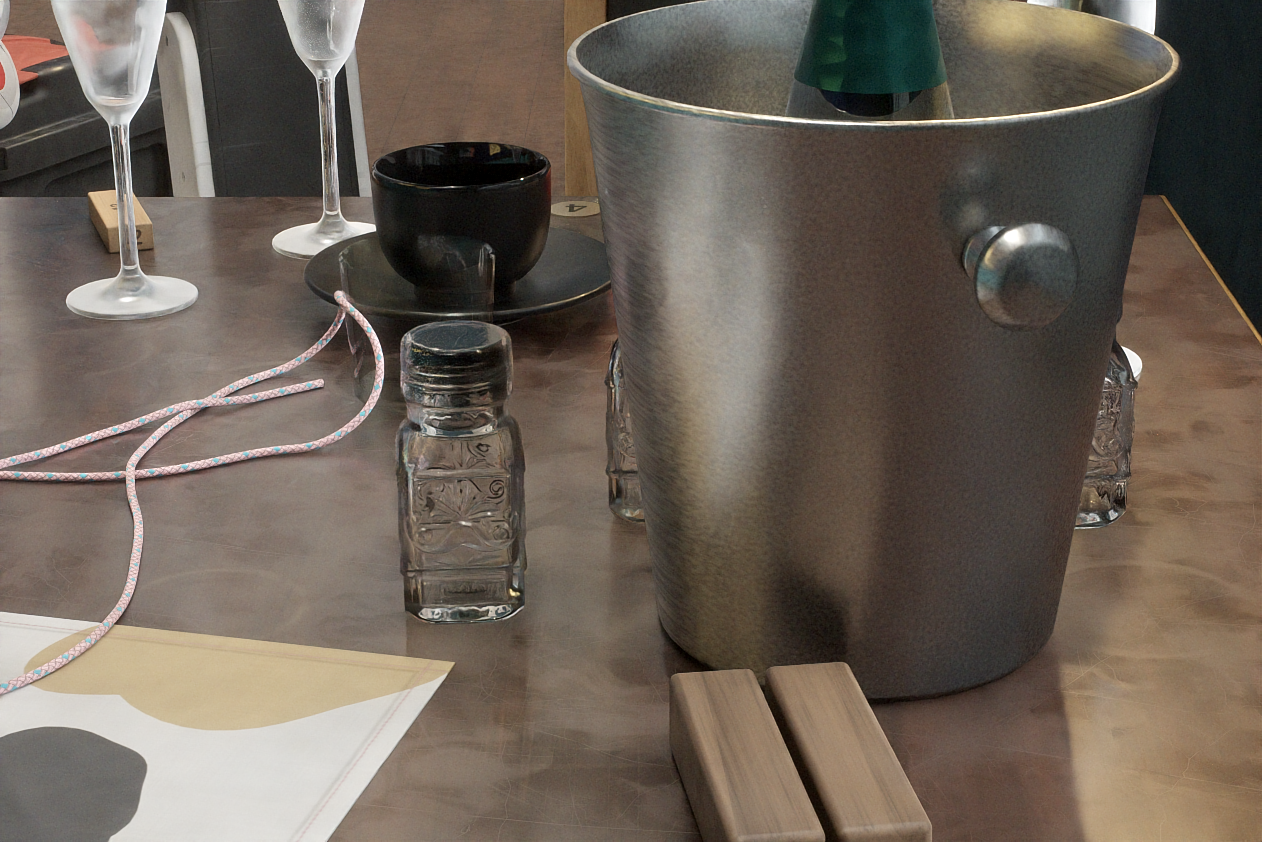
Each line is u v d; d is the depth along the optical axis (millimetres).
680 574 877
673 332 828
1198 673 882
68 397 1153
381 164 1257
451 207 1211
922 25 835
